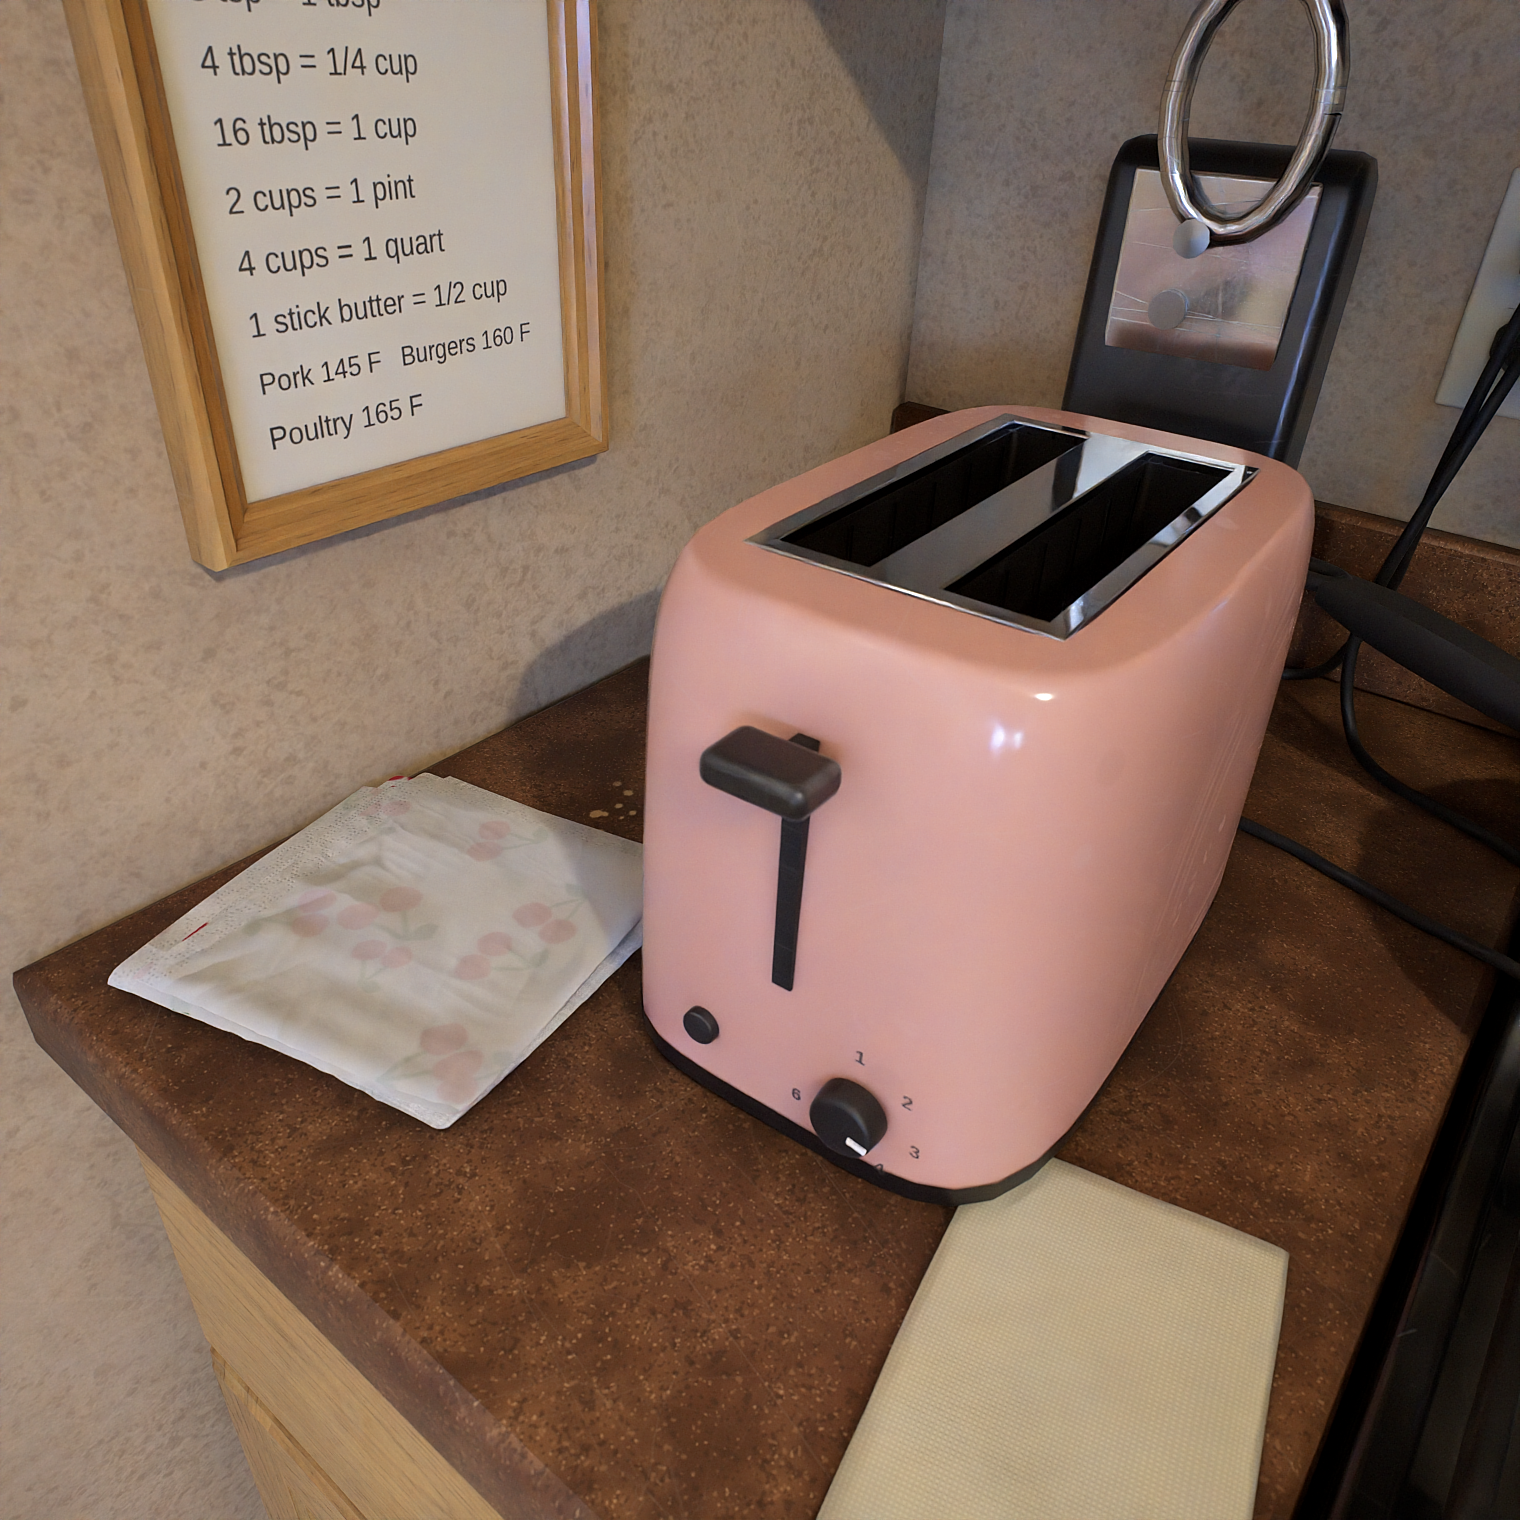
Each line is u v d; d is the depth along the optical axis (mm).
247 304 428
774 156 636
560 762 596
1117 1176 395
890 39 677
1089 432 462
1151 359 554
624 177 559
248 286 425
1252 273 517
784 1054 376
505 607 599
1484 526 641
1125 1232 372
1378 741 649
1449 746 648
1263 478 425
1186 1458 315
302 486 472
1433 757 637
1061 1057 354
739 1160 393
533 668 632
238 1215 380
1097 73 670
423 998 439
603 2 514
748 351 678
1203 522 385
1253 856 553
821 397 752
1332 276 508
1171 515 451
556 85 494
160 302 396
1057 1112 373
